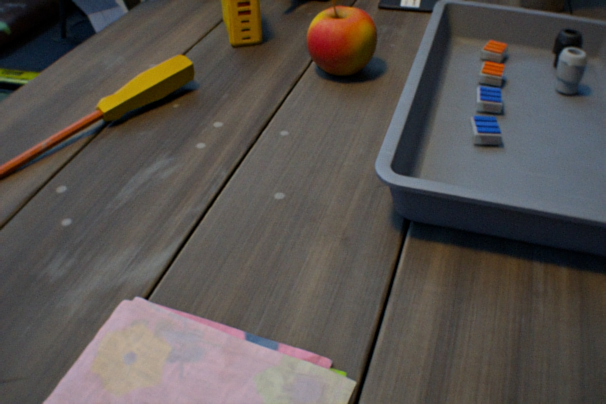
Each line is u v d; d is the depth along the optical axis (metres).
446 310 0.301
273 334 0.291
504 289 0.311
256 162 0.408
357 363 0.277
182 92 0.492
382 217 0.360
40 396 0.262
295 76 0.510
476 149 0.410
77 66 0.540
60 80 0.518
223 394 0.259
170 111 0.467
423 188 0.317
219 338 0.284
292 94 0.484
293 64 0.528
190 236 0.356
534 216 0.313
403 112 0.379
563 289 0.309
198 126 0.448
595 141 0.417
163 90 0.468
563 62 0.457
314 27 0.481
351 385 0.265
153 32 0.598
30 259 0.335
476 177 0.384
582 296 0.304
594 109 0.455
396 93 0.483
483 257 0.330
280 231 0.352
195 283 0.320
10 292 0.314
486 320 0.294
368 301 0.307
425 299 0.307
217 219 0.362
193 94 0.488
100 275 0.325
